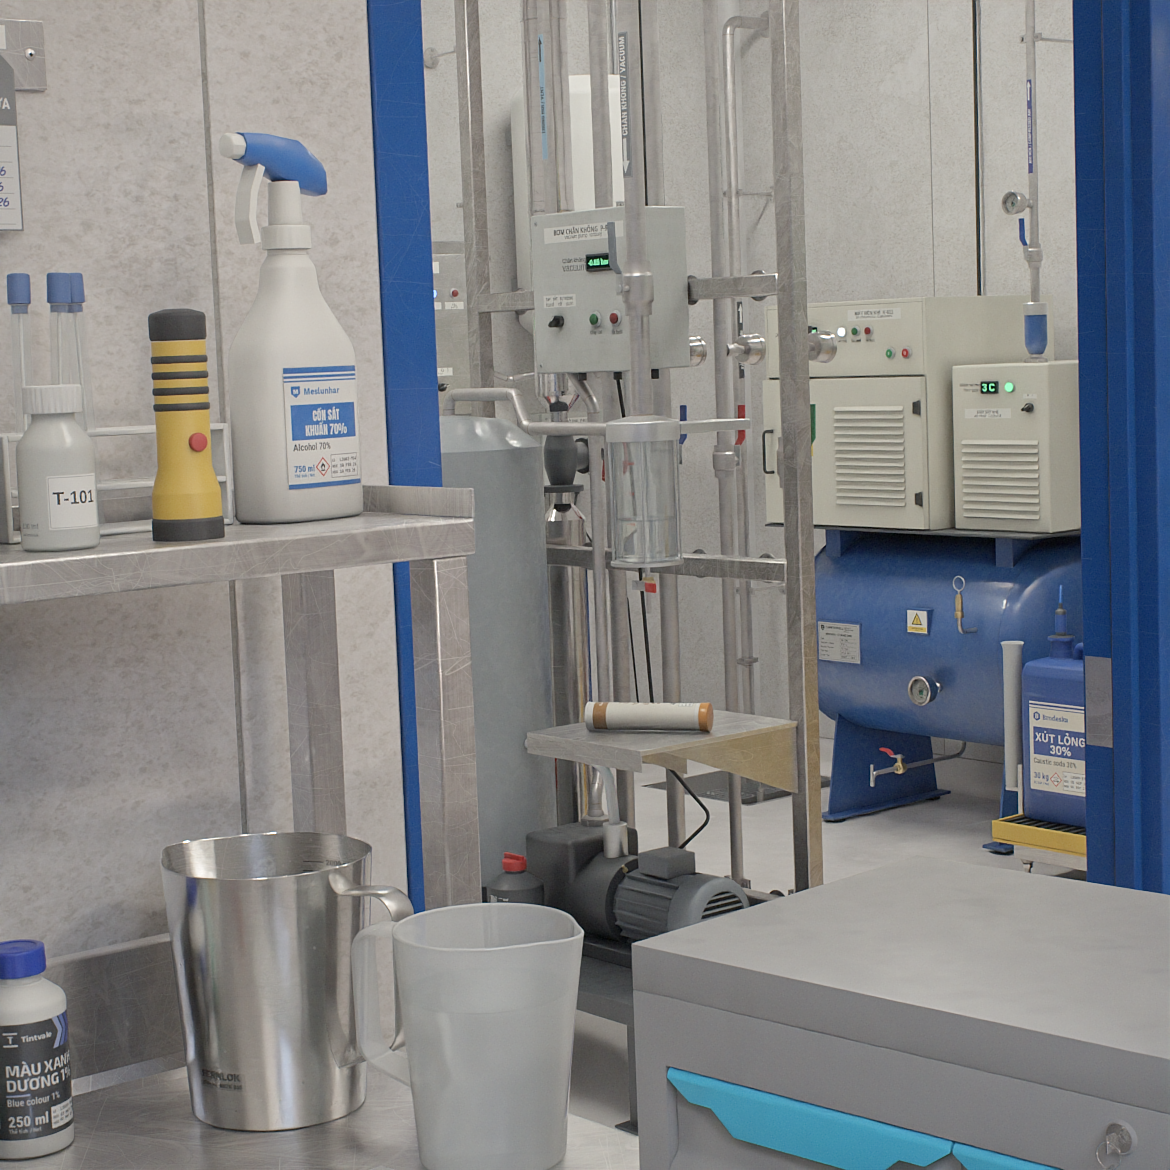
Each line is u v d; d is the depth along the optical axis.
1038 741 5.772
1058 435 6.015
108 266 1.636
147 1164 1.464
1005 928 1.228
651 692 4.569
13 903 1.613
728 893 4.228
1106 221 2.446
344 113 1.758
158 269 1.661
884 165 7.112
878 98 7.105
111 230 1.636
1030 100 6.119
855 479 6.421
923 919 1.254
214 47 1.682
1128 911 1.255
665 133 7.425
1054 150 6.604
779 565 4.291
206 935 1.502
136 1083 1.622
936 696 6.212
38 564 1.342
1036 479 6.034
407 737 1.824
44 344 1.607
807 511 4.253
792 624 4.279
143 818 1.676
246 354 1.550
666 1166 1.224
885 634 6.385
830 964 1.171
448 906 1.555
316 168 1.581
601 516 4.609
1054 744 5.733
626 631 4.833
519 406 4.471
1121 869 2.510
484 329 4.950
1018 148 6.704
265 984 1.498
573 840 4.439
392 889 1.512
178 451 1.438
